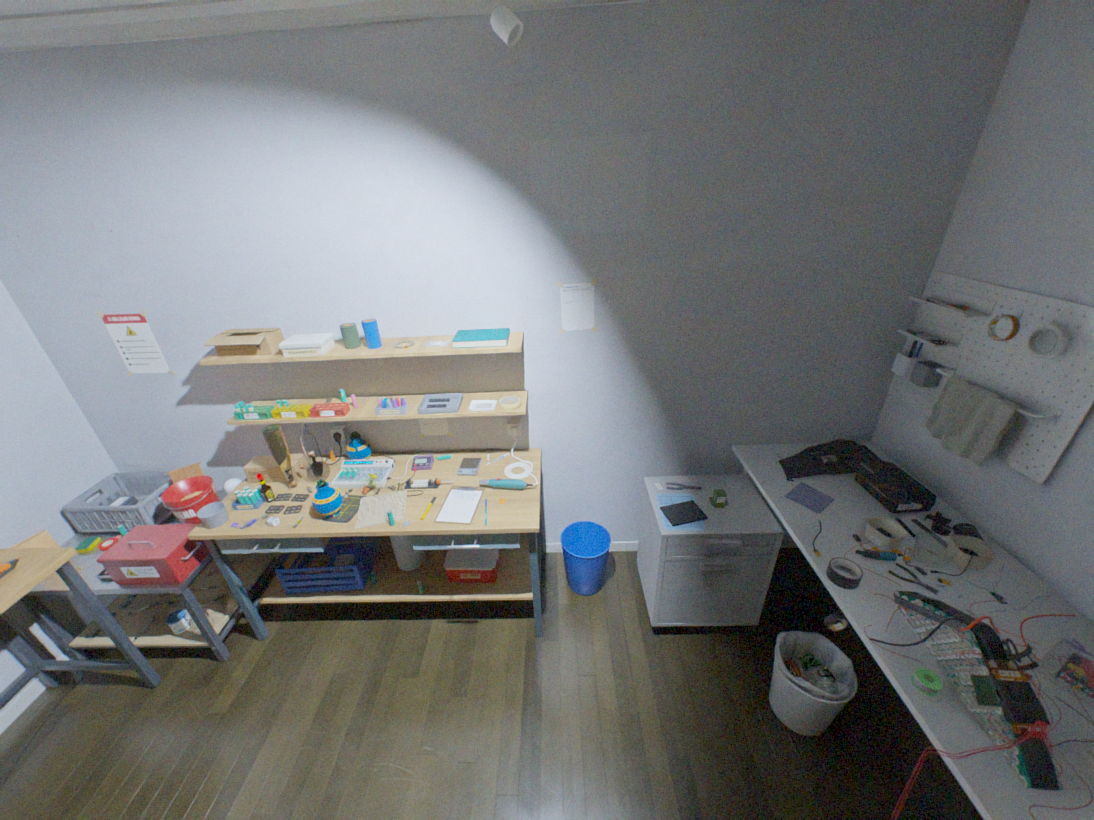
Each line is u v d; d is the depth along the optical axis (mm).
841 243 1796
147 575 1865
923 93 1556
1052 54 1375
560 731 1791
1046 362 1405
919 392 1900
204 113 1641
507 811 1572
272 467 2111
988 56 1503
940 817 1496
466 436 2287
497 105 1605
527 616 2273
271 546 1890
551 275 1888
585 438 2273
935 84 1543
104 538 2168
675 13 1471
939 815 1500
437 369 2111
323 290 1944
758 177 1692
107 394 2224
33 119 1665
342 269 1899
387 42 1528
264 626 2227
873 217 1748
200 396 2215
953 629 1173
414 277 1907
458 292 1933
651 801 1576
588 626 2203
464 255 1858
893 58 1512
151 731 1876
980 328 1618
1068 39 1332
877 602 1413
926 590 1443
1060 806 951
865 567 1537
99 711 1962
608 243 1820
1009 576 1473
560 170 1699
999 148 1547
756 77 1547
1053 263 1393
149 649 2222
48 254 1902
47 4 1402
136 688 2046
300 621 2320
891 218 1748
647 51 1520
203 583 2406
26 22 1484
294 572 2292
